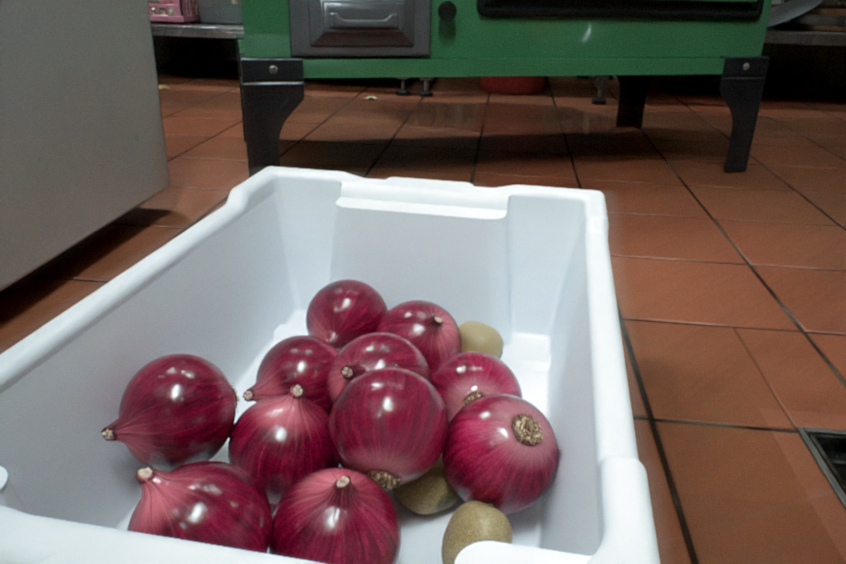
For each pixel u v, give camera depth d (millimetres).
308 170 753
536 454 457
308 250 771
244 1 1101
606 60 1274
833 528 508
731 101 1368
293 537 399
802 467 570
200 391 466
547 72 1255
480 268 700
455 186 730
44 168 790
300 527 400
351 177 742
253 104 1150
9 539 271
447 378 548
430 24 1174
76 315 455
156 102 1033
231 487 387
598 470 328
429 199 716
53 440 428
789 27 2174
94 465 463
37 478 414
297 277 785
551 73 1258
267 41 1132
